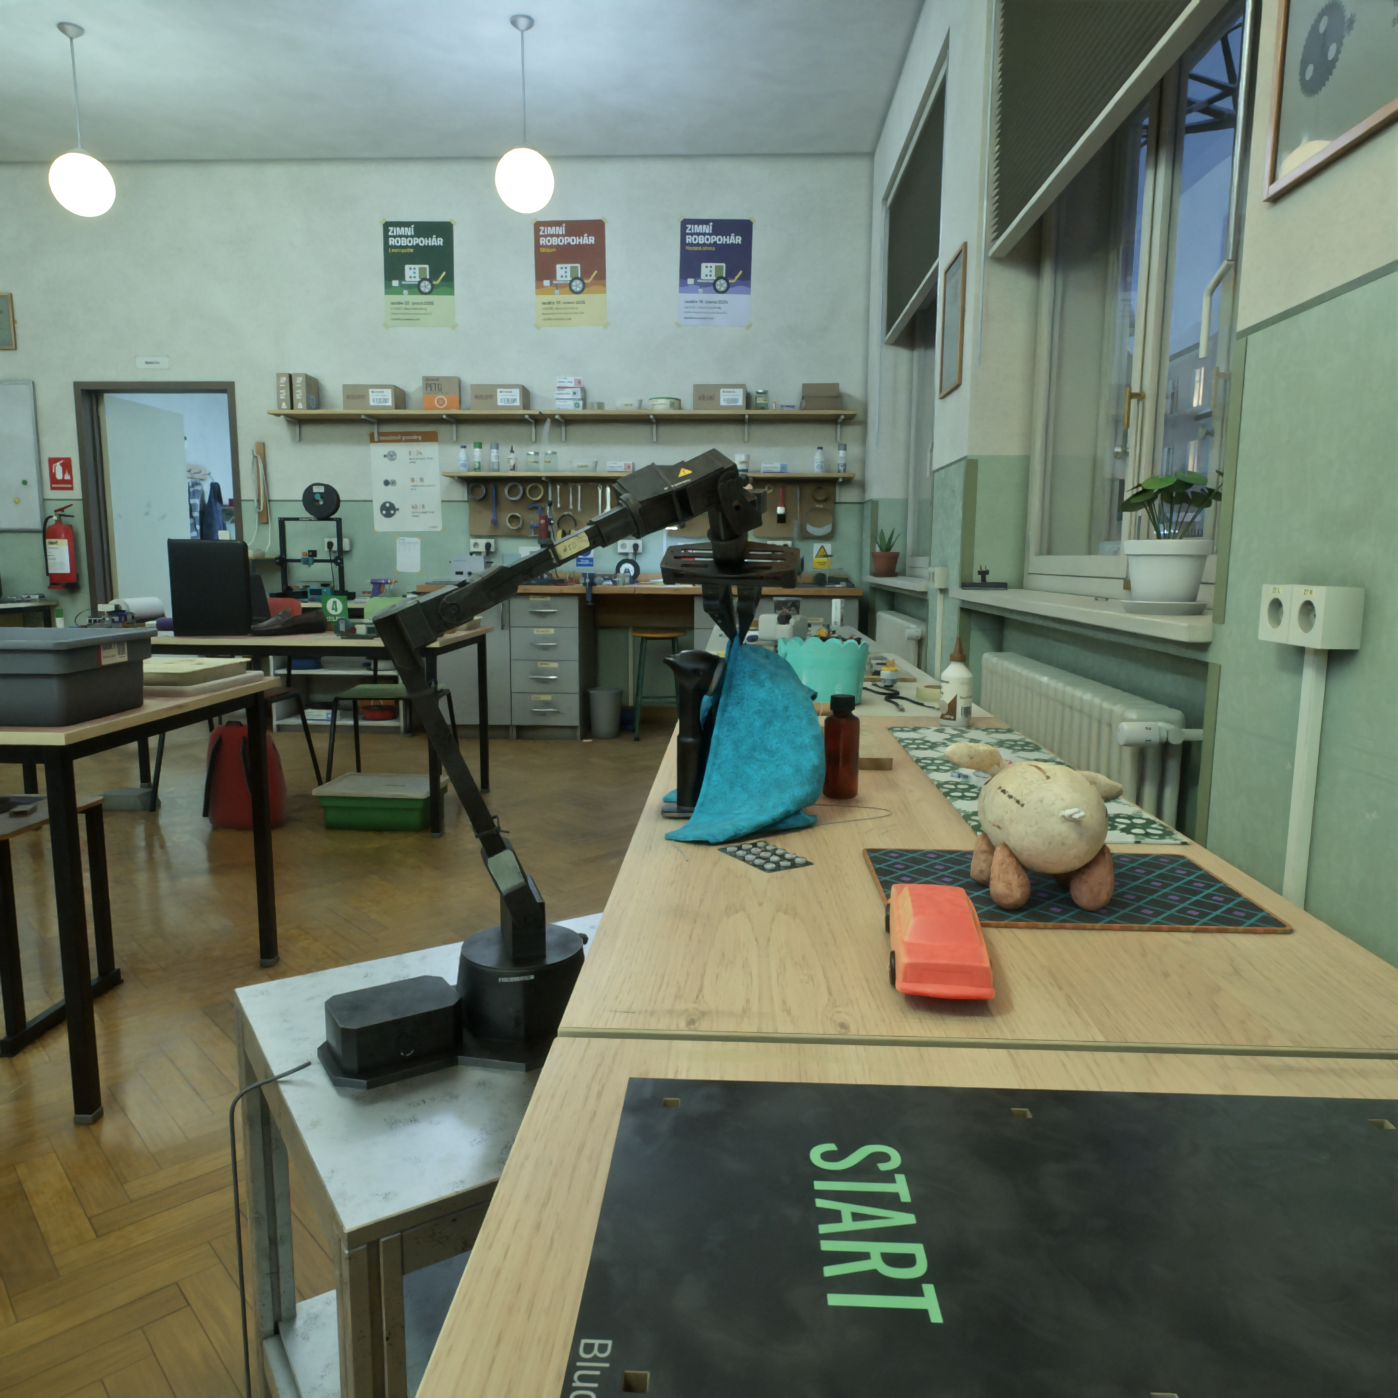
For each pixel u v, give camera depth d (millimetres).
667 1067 592
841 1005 675
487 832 985
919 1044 631
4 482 6241
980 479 3282
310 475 6165
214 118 5351
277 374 5862
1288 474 1346
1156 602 1785
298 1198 1610
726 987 702
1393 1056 619
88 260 6042
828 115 5265
